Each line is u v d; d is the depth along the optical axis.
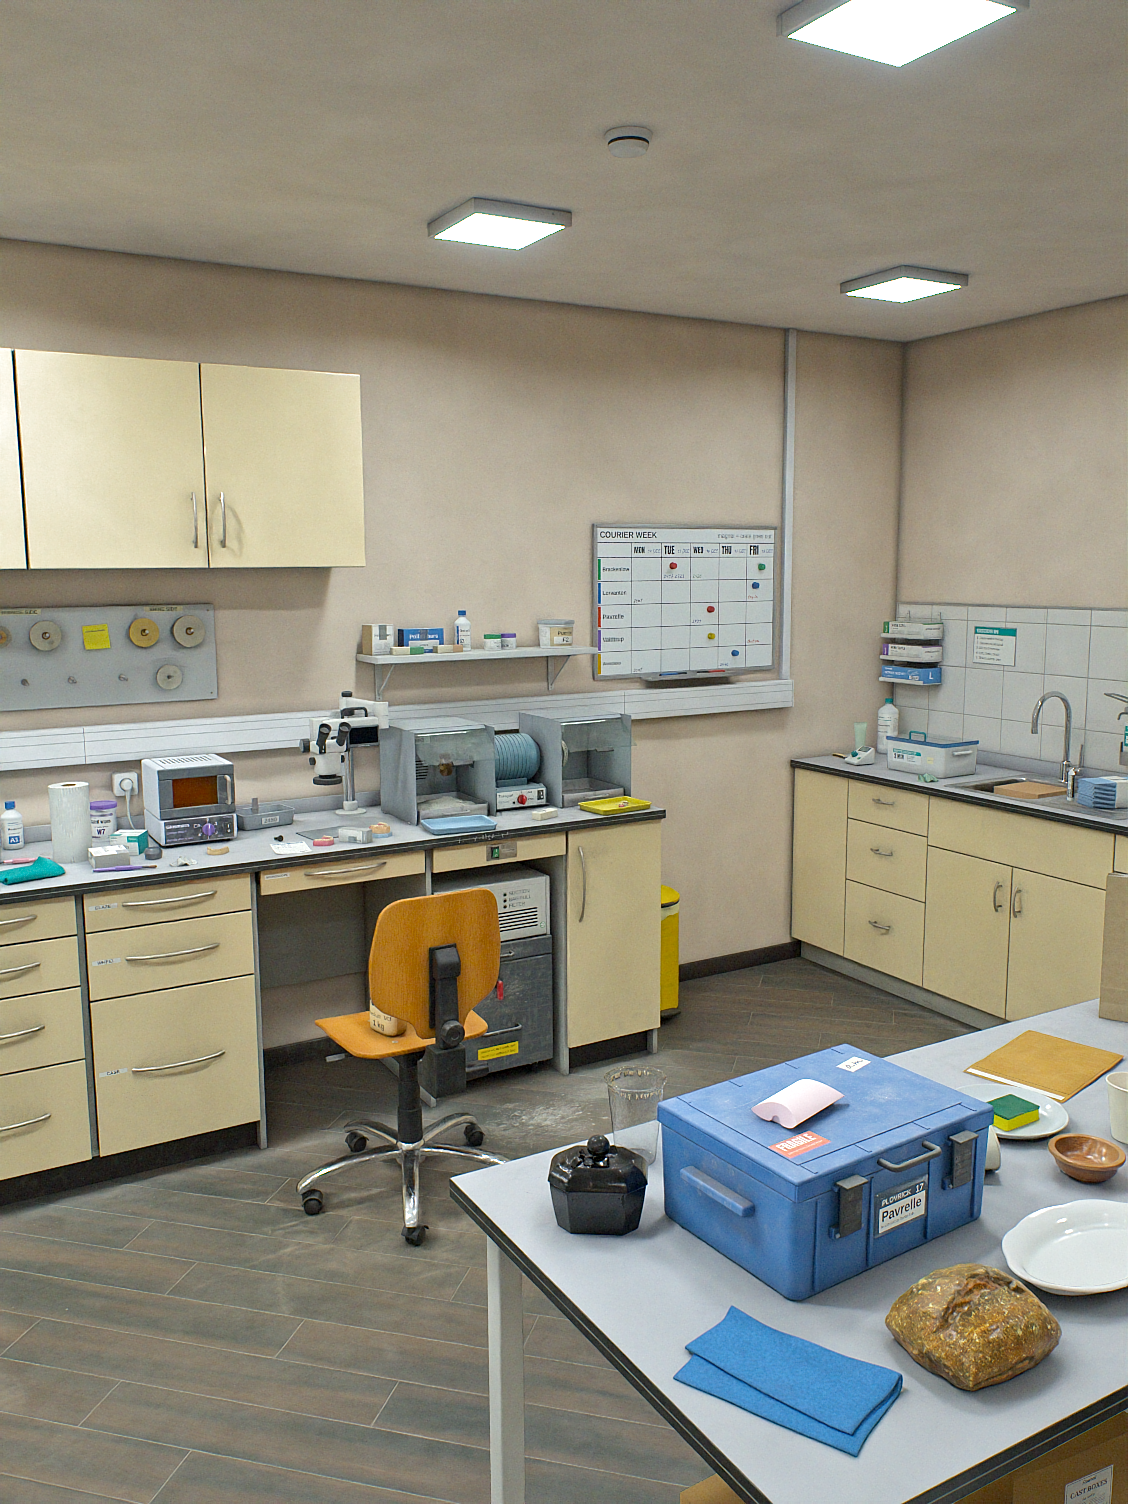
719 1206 1.588
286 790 4.221
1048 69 2.410
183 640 3.932
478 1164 3.604
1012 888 4.366
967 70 2.412
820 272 4.075
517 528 4.543
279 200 3.235
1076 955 4.155
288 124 2.680
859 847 5.027
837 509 5.304
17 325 3.635
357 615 4.273
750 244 3.712
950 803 4.586
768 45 2.289
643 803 4.302
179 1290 2.986
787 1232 1.482
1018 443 4.903
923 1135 1.582
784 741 5.312
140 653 3.907
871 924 4.947
